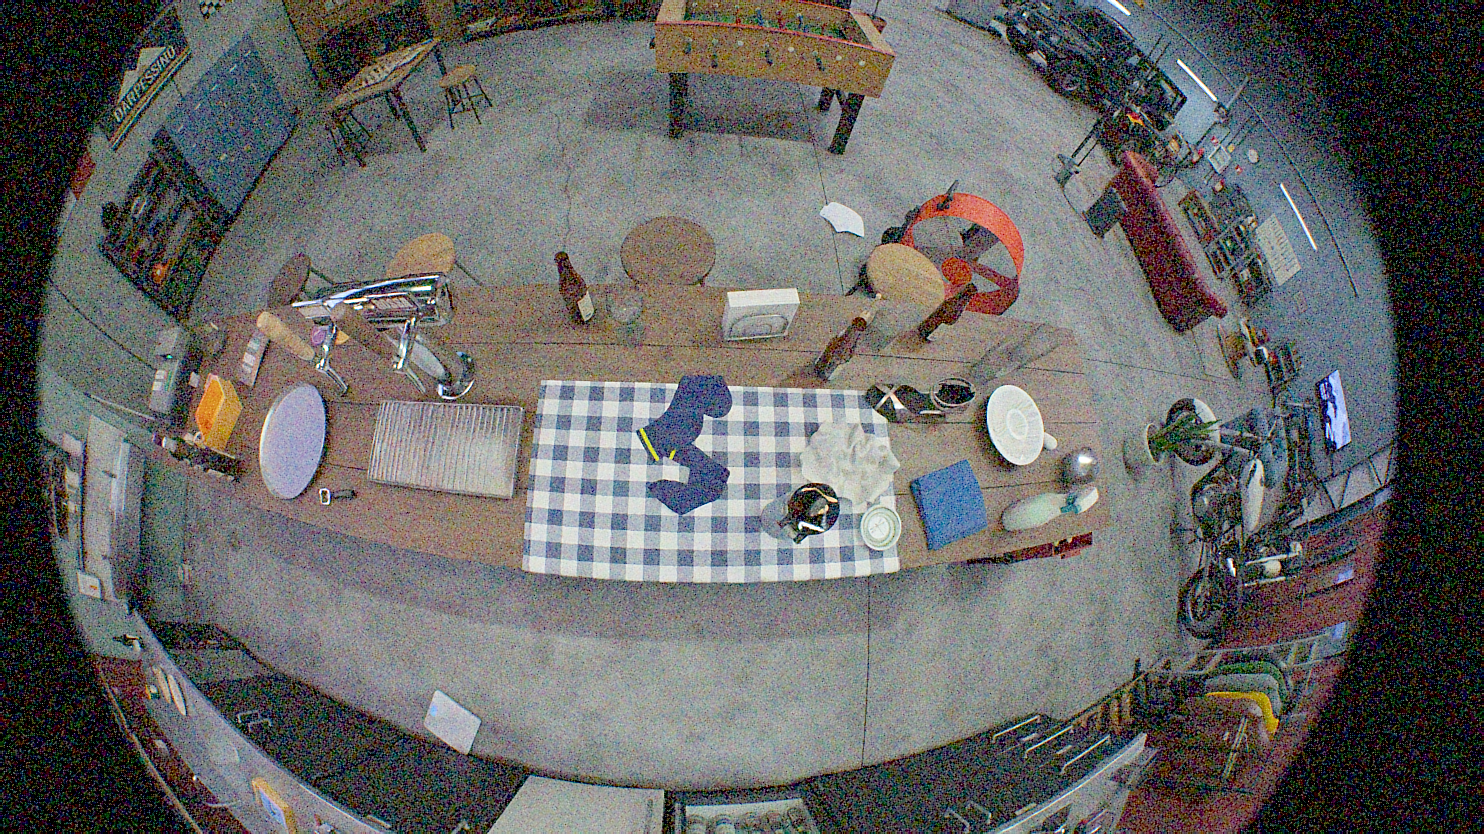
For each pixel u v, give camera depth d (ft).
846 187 8.362
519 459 2.723
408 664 4.579
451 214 7.412
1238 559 3.761
